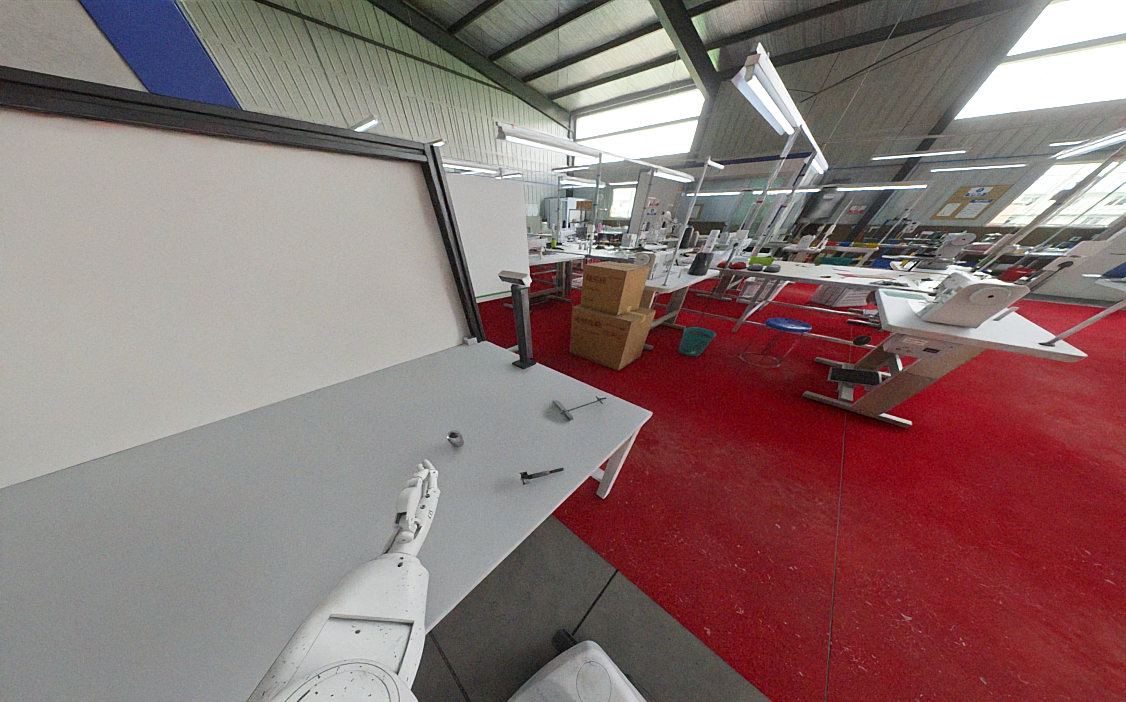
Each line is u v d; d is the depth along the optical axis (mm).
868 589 862
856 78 5904
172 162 414
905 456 1354
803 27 5476
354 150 519
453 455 544
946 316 1234
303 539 400
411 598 237
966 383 1980
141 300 463
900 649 742
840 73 5993
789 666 711
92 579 353
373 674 167
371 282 693
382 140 539
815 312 3476
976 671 707
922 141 5673
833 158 6717
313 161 514
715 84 7197
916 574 901
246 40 4838
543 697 483
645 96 8174
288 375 676
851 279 2168
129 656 292
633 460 1311
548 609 809
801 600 835
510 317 3152
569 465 525
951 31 5022
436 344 937
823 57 6014
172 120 379
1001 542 995
